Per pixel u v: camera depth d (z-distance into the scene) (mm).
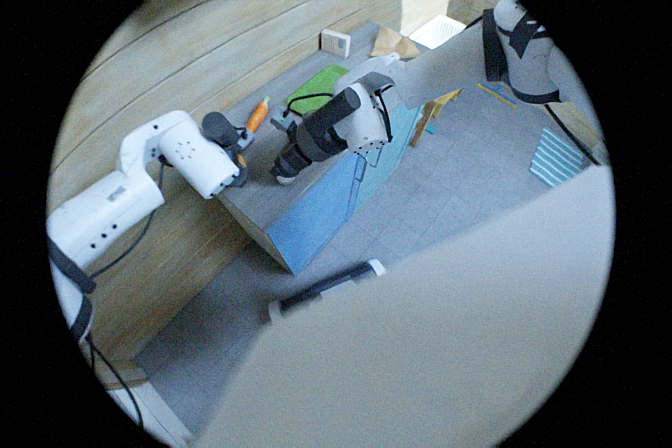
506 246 73
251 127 673
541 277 57
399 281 75
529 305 51
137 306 949
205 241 1077
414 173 1654
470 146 1767
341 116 363
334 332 63
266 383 54
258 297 1308
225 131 320
